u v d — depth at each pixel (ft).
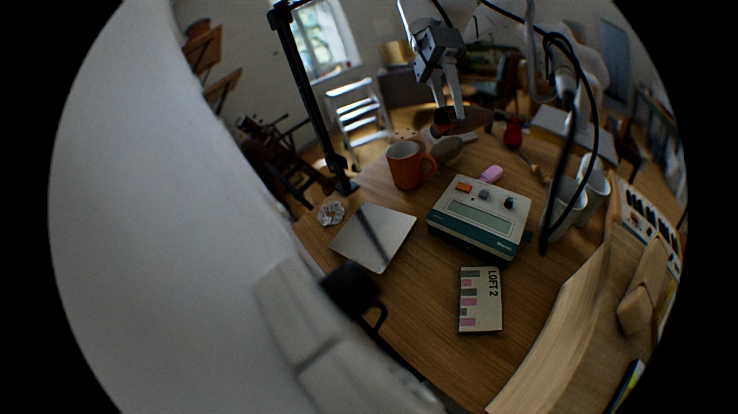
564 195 0.805
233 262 0.356
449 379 0.643
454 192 1.211
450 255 1.100
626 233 0.274
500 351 0.643
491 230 0.948
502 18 0.735
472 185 1.203
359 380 0.196
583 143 1.313
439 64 0.800
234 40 4.547
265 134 2.671
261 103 6.625
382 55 8.751
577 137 1.405
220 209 0.495
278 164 6.853
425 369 0.716
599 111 4.971
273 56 5.878
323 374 0.210
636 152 1.310
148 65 0.240
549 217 0.260
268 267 0.571
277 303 0.311
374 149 7.112
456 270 1.025
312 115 1.322
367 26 7.474
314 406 0.178
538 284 0.773
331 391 0.190
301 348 0.244
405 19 0.798
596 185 0.697
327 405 0.174
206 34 1.711
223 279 0.269
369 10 6.972
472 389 0.565
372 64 8.828
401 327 0.905
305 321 0.276
